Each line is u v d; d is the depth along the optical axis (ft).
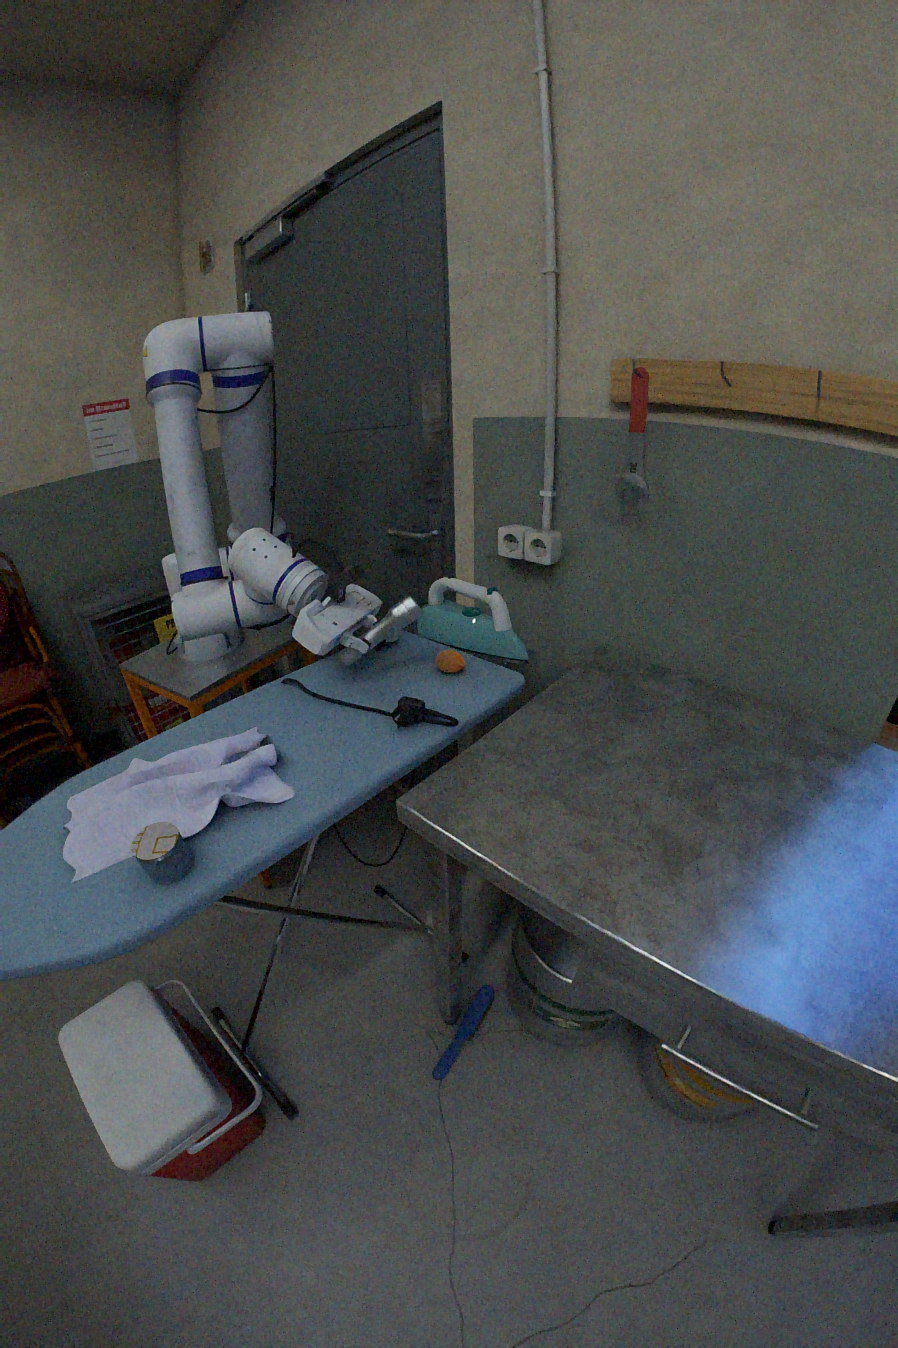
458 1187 2.215
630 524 2.653
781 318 1.564
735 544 2.258
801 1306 1.008
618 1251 1.690
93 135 2.921
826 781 1.830
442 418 3.373
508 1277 1.628
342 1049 3.184
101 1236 1.551
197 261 4.497
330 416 4.213
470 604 3.867
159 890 1.496
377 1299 1.508
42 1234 1.410
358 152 2.491
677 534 2.474
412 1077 2.984
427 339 3.115
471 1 1.273
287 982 3.715
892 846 1.430
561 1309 1.398
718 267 1.625
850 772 1.859
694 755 2.093
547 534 2.936
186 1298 1.330
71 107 2.491
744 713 2.375
